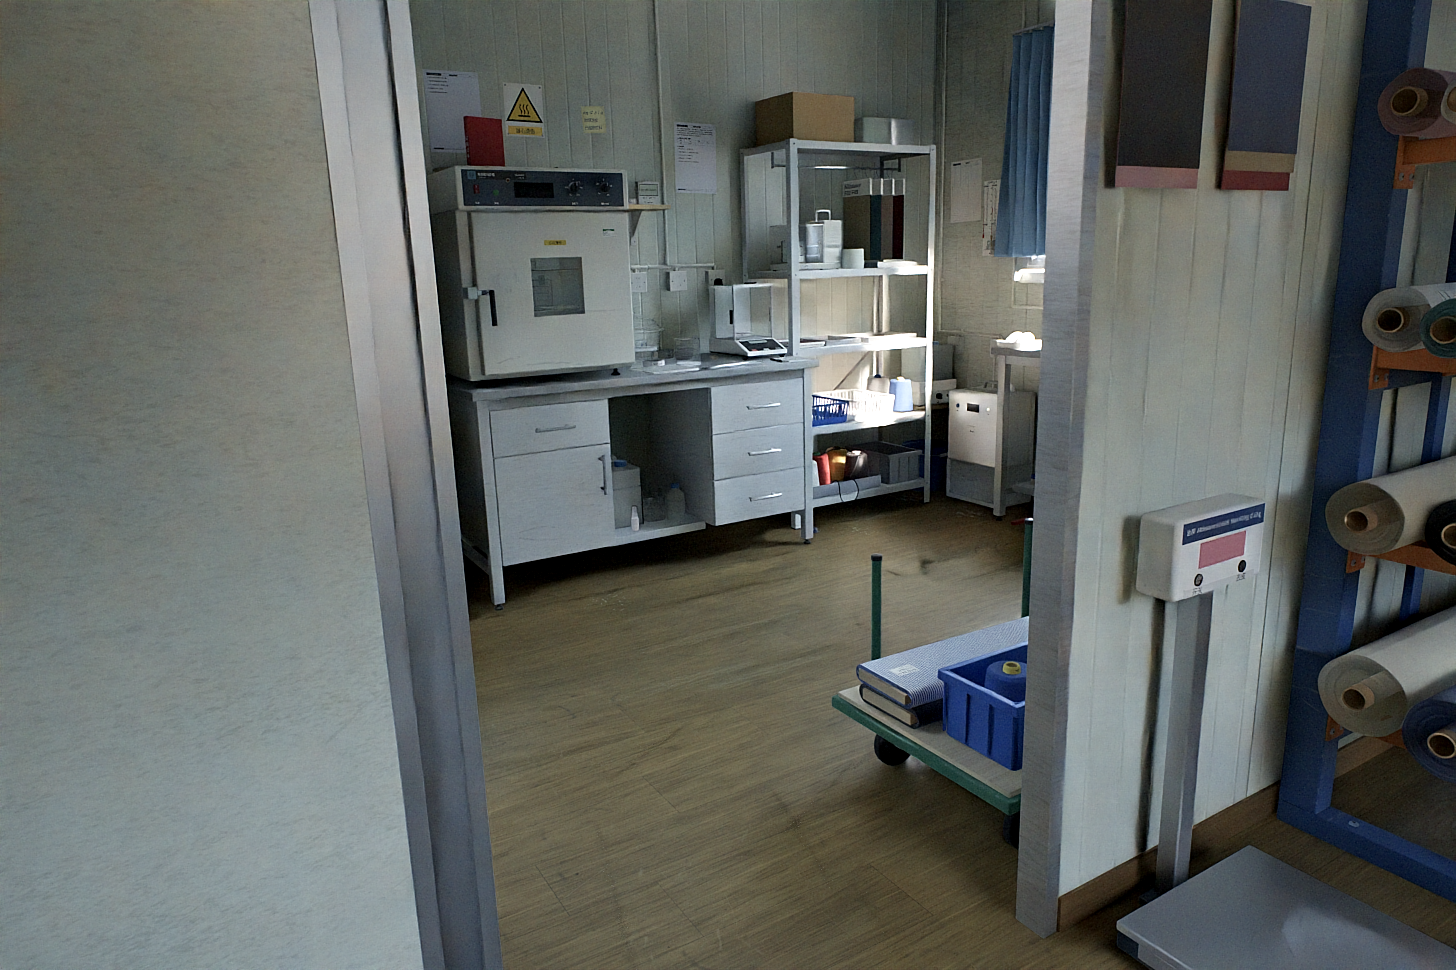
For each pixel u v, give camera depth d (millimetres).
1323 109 1714
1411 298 1633
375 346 845
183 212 707
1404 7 1641
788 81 4401
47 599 698
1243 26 1504
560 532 3514
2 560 679
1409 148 1673
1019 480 4582
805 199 4564
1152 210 1518
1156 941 1599
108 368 696
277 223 744
